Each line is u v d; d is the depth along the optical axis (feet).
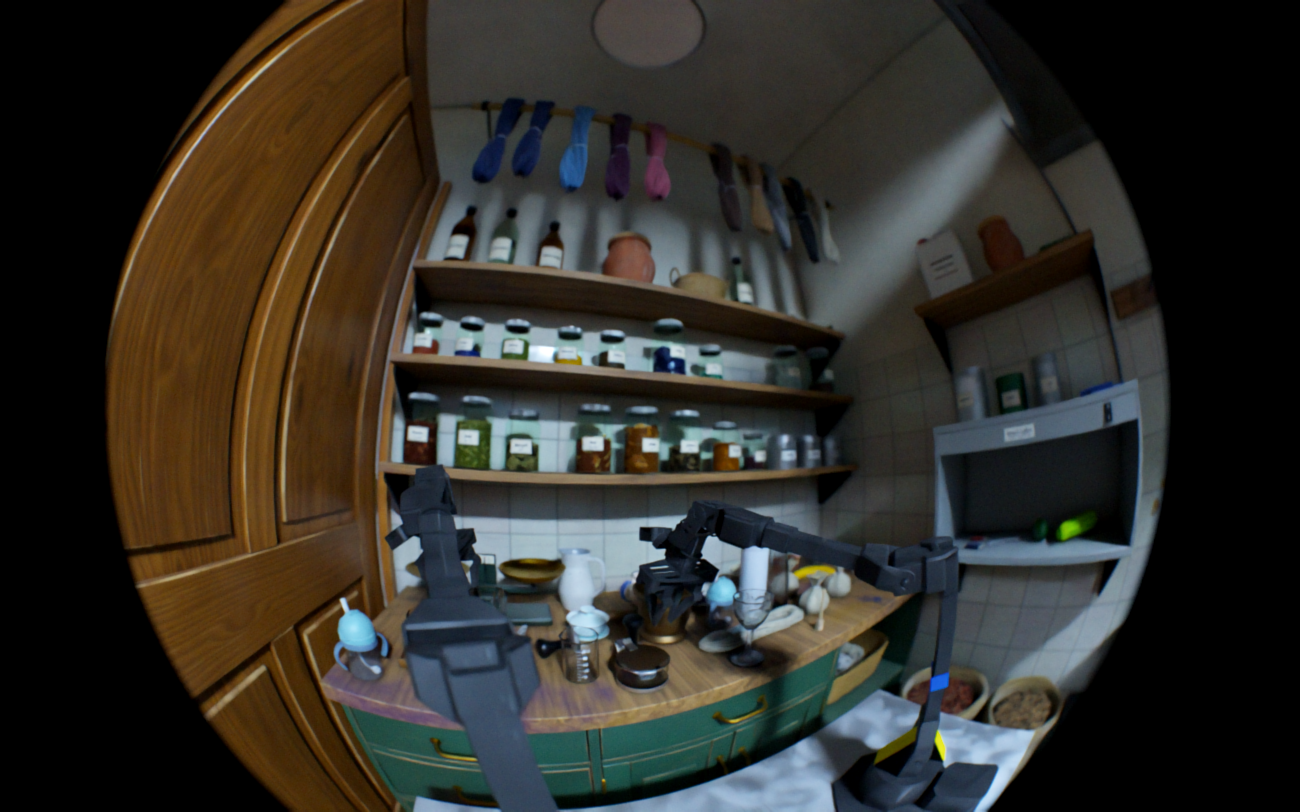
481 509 3.015
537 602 2.739
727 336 4.303
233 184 0.362
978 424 1.668
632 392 3.547
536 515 3.185
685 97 3.901
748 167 3.376
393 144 1.764
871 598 2.245
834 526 4.075
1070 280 0.887
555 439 3.383
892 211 3.095
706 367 3.578
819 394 3.718
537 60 3.030
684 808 0.748
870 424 3.697
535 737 1.138
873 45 1.880
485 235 3.470
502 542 3.022
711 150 3.323
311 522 1.451
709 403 4.035
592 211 3.990
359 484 2.233
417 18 0.863
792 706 1.648
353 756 0.720
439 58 2.472
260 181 0.547
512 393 3.315
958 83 1.195
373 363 2.494
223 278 0.533
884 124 2.738
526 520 3.143
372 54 0.774
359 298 2.059
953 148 1.850
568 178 2.536
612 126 3.021
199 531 0.374
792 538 1.212
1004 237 1.368
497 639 0.623
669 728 1.371
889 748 0.608
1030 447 1.526
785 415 4.414
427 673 0.467
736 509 1.478
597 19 1.644
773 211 3.433
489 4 1.764
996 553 1.339
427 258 3.195
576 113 2.680
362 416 2.329
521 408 3.321
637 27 1.763
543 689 1.407
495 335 3.347
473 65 2.836
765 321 3.810
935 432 2.080
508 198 3.639
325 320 1.602
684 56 2.113
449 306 3.220
